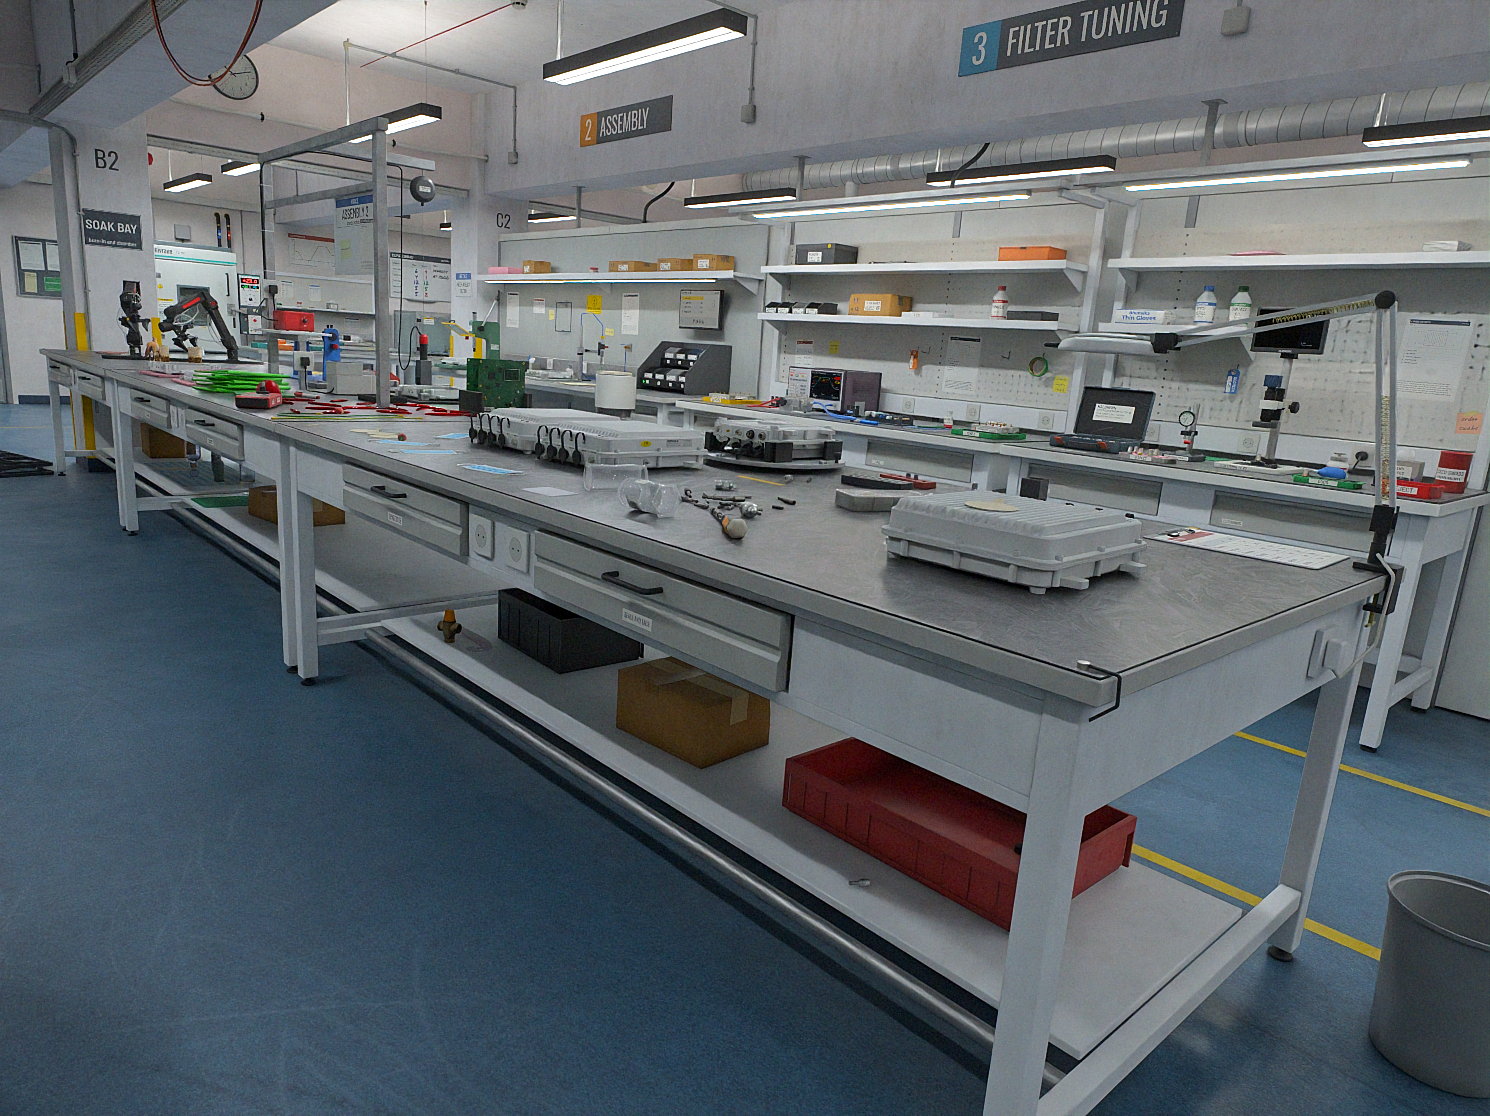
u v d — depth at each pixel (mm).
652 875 2155
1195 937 1727
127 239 6648
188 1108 1440
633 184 7258
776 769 2301
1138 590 1460
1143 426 4060
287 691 3068
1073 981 1579
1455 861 2477
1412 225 3533
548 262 7709
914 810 2116
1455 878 1787
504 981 1770
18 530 4949
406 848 2197
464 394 3745
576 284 7598
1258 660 1460
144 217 6690
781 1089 1557
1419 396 3570
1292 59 3678
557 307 7834
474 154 8103
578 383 6627
